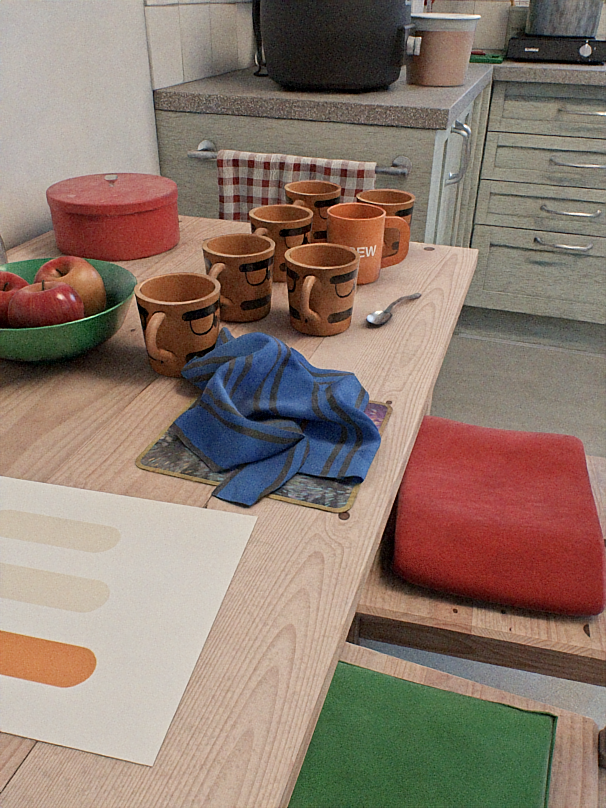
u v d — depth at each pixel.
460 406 2.121
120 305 0.731
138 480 0.587
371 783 0.612
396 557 0.859
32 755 0.378
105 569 0.497
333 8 1.318
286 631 0.452
